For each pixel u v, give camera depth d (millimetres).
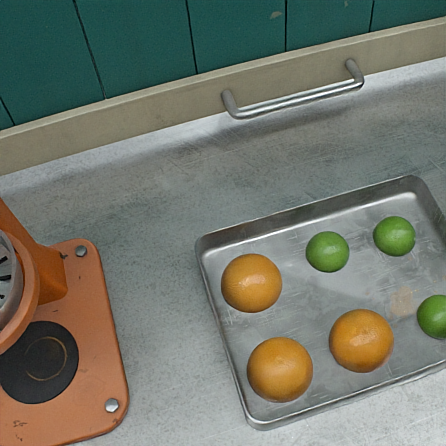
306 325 659
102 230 748
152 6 638
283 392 600
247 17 691
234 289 660
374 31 770
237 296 660
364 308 665
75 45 650
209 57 727
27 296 477
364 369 617
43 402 617
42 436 598
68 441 596
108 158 810
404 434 591
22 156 750
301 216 720
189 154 803
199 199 763
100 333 657
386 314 659
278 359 604
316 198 752
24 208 775
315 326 658
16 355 646
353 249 706
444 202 737
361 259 698
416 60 822
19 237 604
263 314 670
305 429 602
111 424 602
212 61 734
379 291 675
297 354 611
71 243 722
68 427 602
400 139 795
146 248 730
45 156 764
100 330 659
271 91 791
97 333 657
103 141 775
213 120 833
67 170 804
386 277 683
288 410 610
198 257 673
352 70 773
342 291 678
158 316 681
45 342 652
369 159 780
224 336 657
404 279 680
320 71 786
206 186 773
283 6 692
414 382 619
